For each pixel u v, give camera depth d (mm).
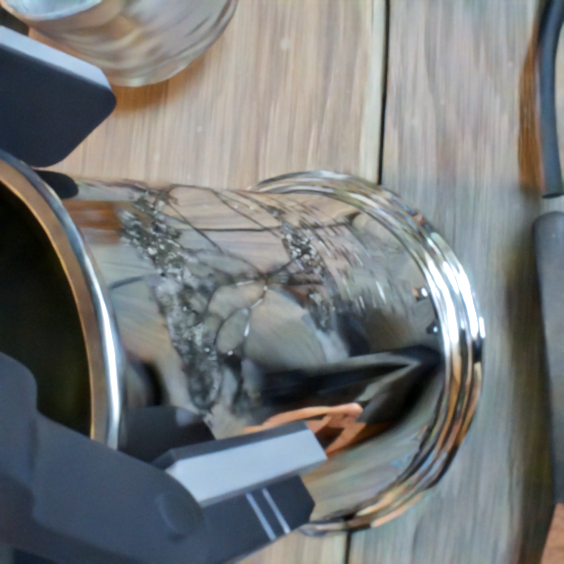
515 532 176
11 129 135
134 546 66
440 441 184
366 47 221
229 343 122
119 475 72
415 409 174
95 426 96
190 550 71
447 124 204
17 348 181
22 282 178
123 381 101
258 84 240
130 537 67
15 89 127
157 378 107
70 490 65
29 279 180
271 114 236
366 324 158
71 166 280
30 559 74
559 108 188
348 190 210
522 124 193
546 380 168
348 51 224
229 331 123
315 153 225
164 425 107
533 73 193
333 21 229
